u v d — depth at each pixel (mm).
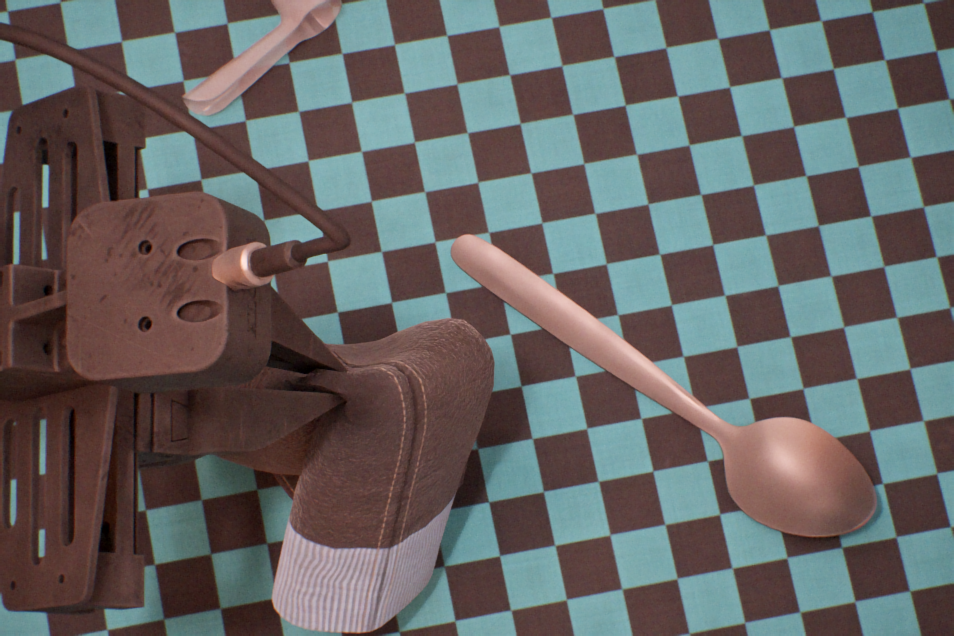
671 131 1011
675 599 959
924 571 964
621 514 967
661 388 980
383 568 894
